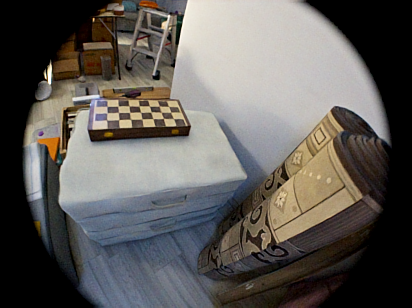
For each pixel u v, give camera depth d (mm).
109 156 572
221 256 653
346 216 275
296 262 532
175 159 651
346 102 526
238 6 674
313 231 336
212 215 1011
